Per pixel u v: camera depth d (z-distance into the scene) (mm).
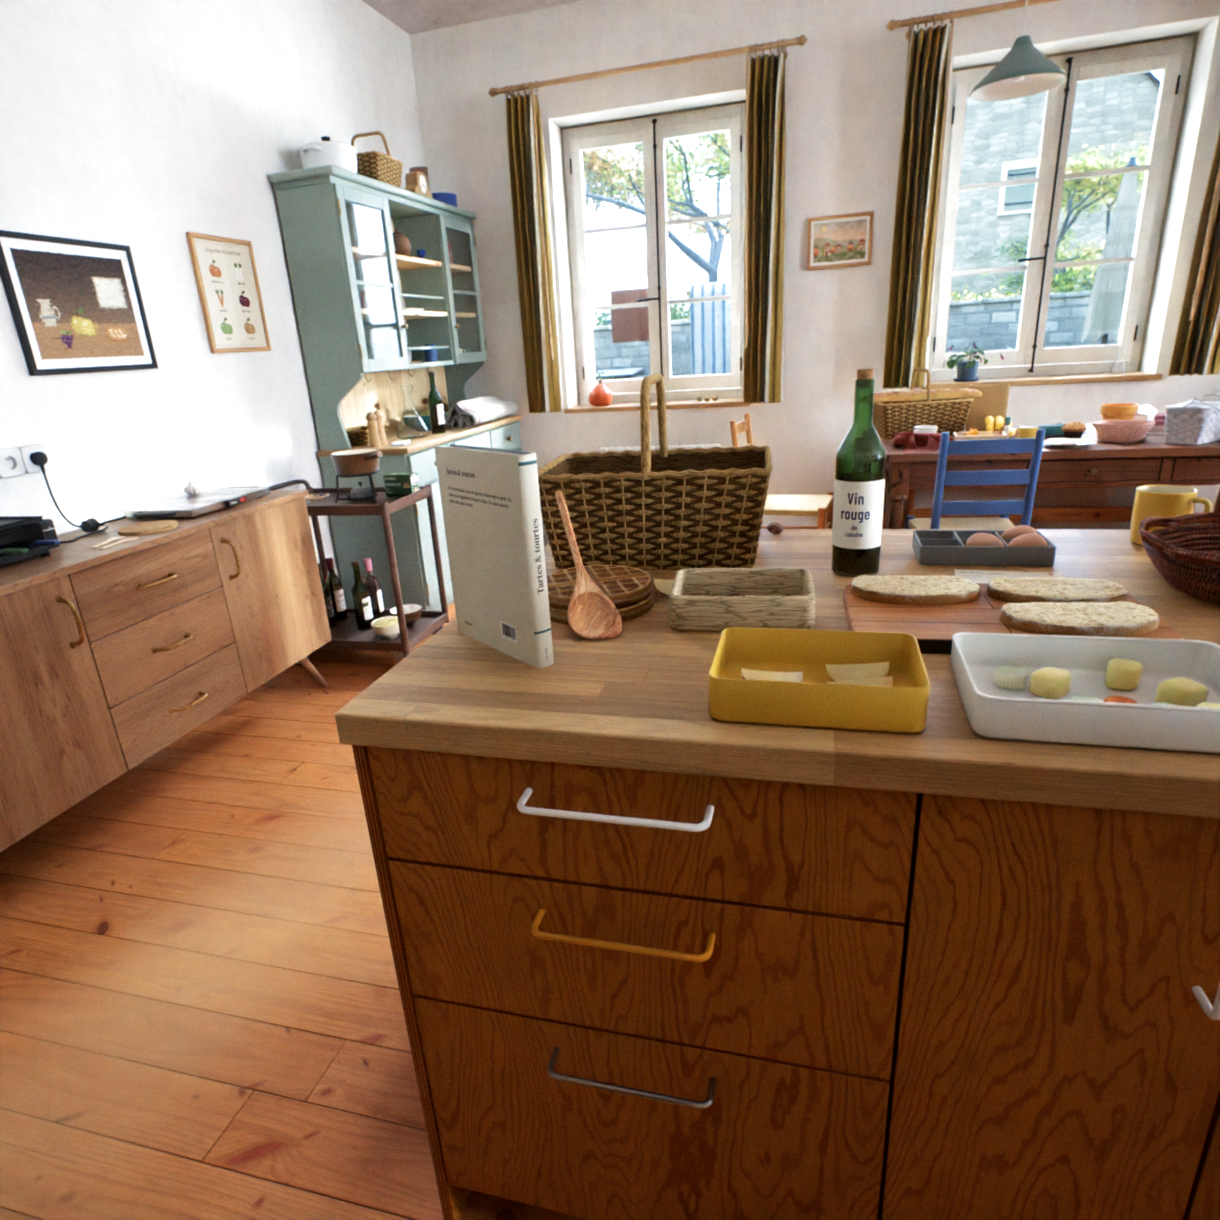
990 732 724
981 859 749
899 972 818
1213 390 4000
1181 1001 745
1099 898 731
